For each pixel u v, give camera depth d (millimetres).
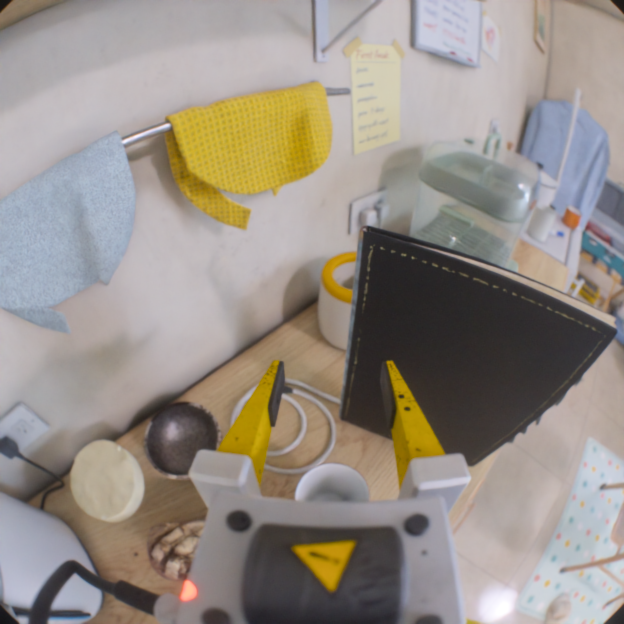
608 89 913
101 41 151
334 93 327
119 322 356
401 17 356
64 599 138
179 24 193
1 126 126
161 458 386
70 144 200
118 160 201
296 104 285
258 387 123
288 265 546
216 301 469
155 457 377
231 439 95
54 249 197
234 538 55
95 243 206
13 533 142
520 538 821
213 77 265
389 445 433
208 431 432
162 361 447
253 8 227
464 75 592
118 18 144
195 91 263
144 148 265
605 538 624
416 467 78
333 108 409
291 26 273
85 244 207
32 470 309
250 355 558
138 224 311
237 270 467
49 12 83
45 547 180
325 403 489
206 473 77
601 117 1119
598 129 830
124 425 445
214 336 506
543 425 1194
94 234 202
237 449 90
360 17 248
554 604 480
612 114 1018
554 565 655
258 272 502
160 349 432
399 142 571
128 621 198
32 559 139
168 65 221
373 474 402
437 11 376
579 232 927
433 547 50
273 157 319
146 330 396
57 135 183
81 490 268
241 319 533
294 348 568
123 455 316
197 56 235
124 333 369
